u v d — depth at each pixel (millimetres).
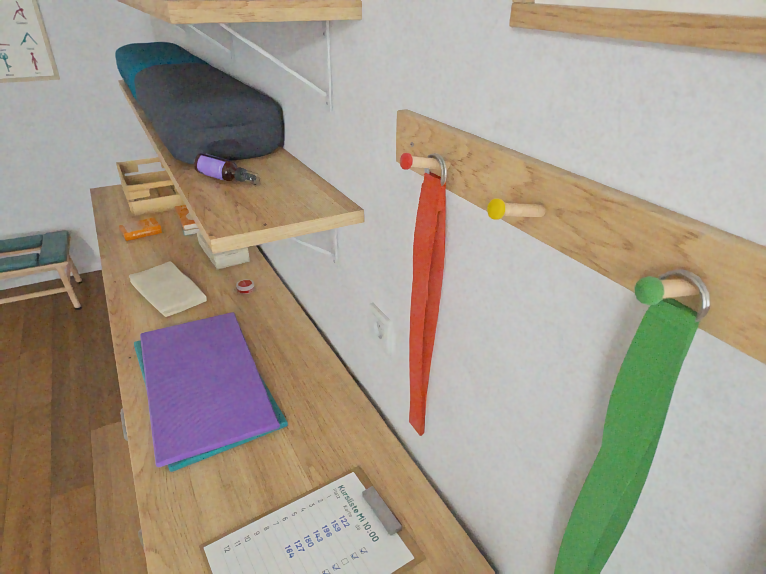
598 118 491
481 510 884
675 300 426
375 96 864
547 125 549
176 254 1824
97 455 2176
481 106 635
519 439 734
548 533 726
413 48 733
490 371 757
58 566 1765
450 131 668
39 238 3122
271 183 1129
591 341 567
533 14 505
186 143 1179
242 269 1736
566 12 471
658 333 433
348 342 1287
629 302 510
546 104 543
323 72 1028
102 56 3015
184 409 1132
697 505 497
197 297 1529
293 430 1120
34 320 3021
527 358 673
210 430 1081
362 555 874
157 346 1324
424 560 872
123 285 1637
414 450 1081
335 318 1333
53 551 1811
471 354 792
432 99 722
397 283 961
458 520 974
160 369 1247
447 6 646
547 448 682
